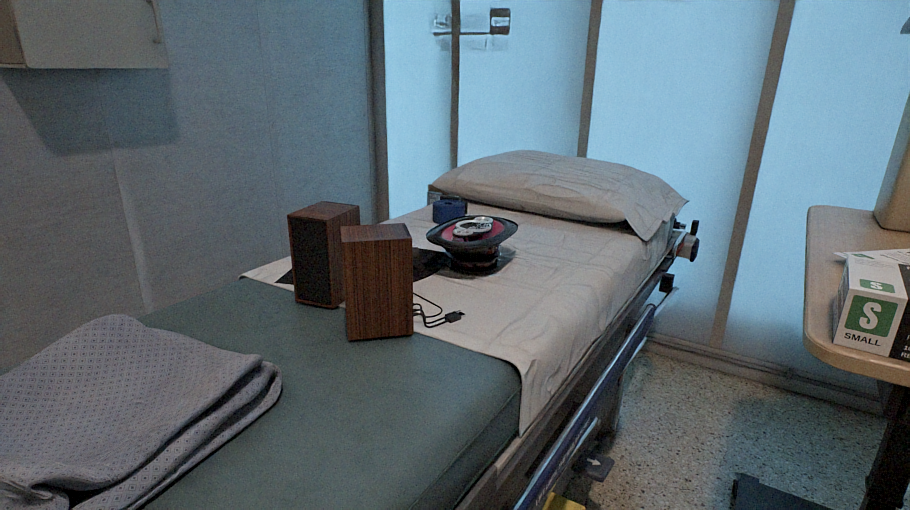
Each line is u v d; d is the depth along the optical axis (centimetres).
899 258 80.8
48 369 67.1
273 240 217.6
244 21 187.4
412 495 58.8
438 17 221.3
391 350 82.9
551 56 200.9
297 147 218.6
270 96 202.5
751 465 153.6
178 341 76.0
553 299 100.7
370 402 70.4
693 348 202.9
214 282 198.2
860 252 83.1
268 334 87.0
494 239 107.7
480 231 110.2
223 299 99.2
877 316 55.4
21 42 121.5
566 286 106.7
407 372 77.1
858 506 139.9
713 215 186.7
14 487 45.8
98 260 162.1
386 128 251.9
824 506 129.8
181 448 56.6
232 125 191.6
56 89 144.4
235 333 87.2
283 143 212.2
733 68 170.9
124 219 166.2
